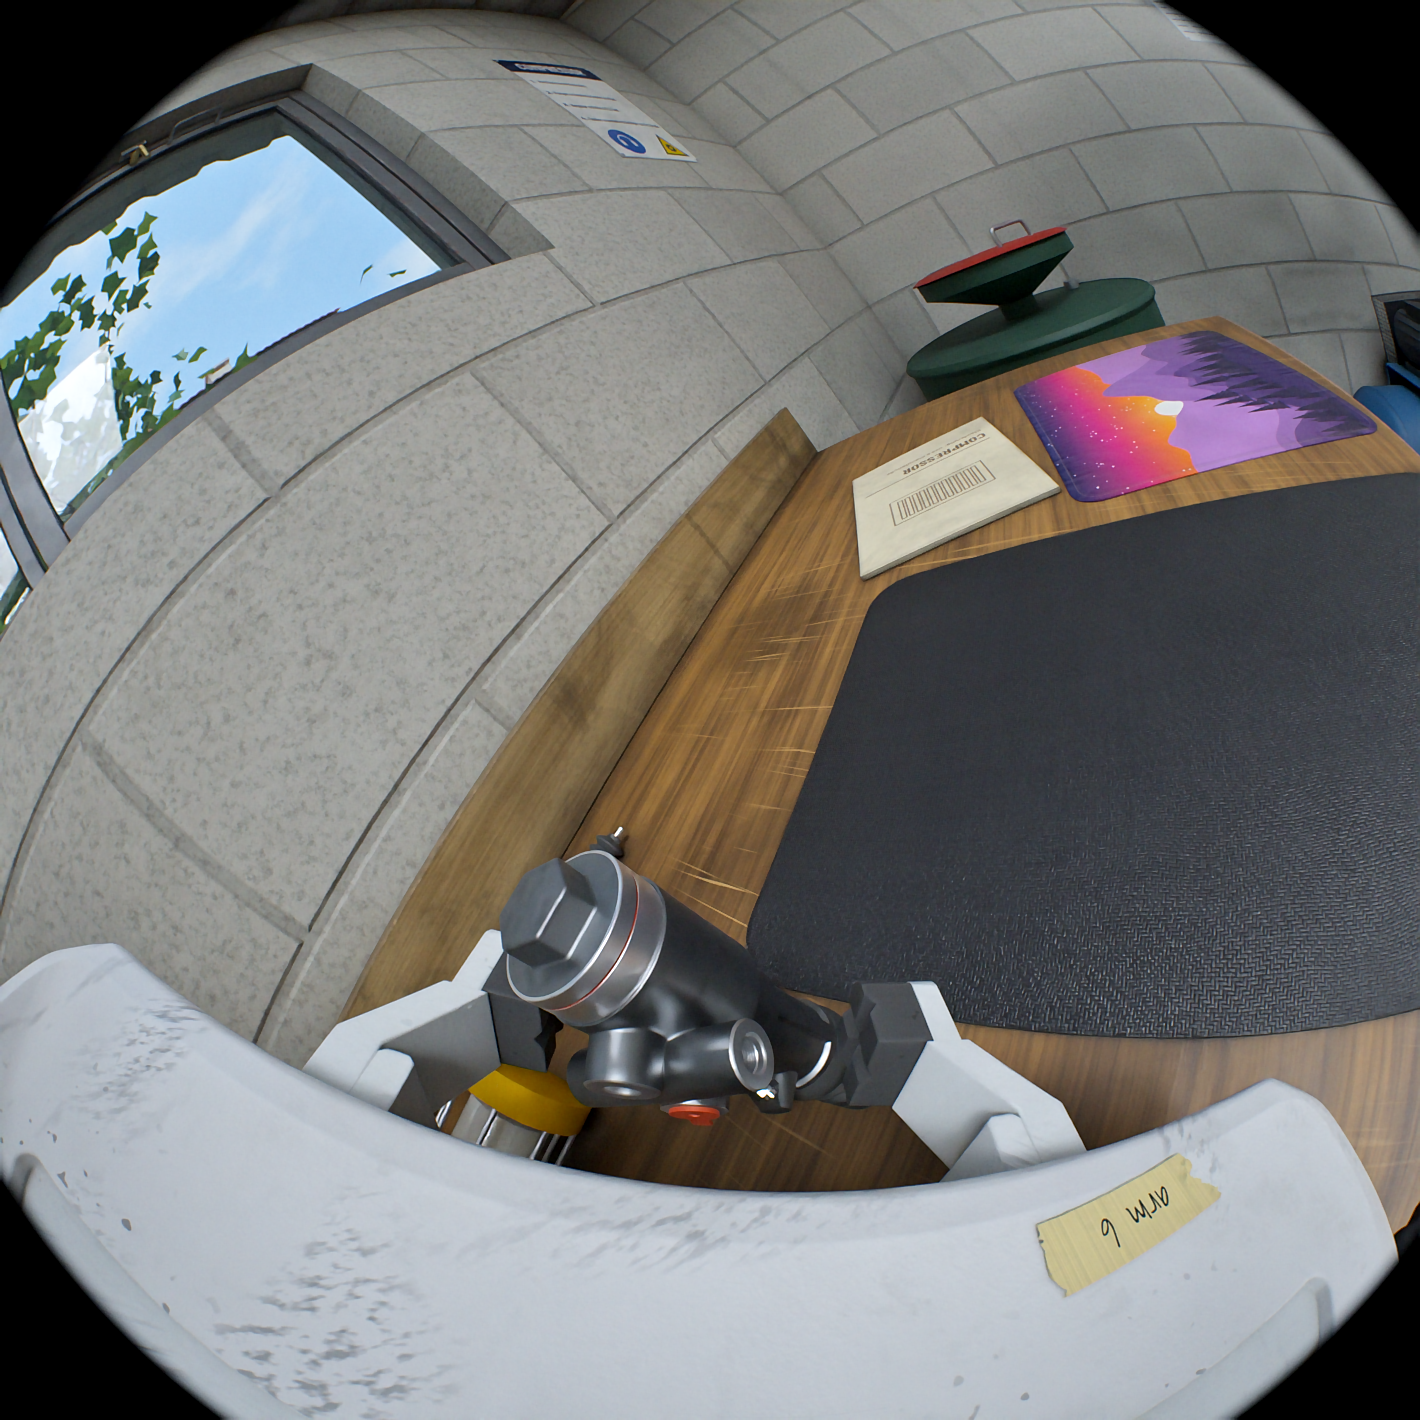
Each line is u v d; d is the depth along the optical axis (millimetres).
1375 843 66
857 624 318
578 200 423
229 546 215
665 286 518
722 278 609
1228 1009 82
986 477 329
